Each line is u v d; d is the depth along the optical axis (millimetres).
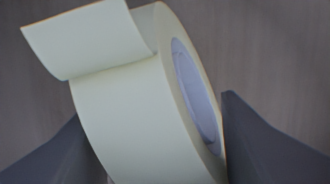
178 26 150
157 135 121
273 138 115
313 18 155
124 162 126
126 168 127
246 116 128
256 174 105
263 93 170
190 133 122
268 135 117
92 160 133
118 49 112
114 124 122
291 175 100
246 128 121
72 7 162
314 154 107
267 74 166
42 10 163
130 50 112
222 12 157
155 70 119
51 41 111
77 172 119
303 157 106
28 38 111
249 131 120
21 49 171
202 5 157
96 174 137
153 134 121
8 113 185
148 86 119
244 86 169
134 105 120
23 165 114
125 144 124
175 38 141
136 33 109
